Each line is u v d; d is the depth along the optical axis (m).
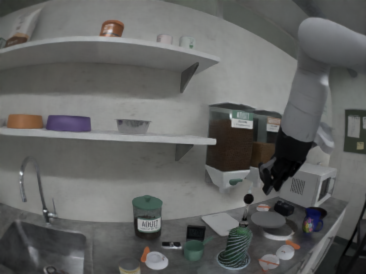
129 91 0.755
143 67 0.769
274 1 0.878
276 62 1.132
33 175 0.577
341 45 0.121
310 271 0.705
